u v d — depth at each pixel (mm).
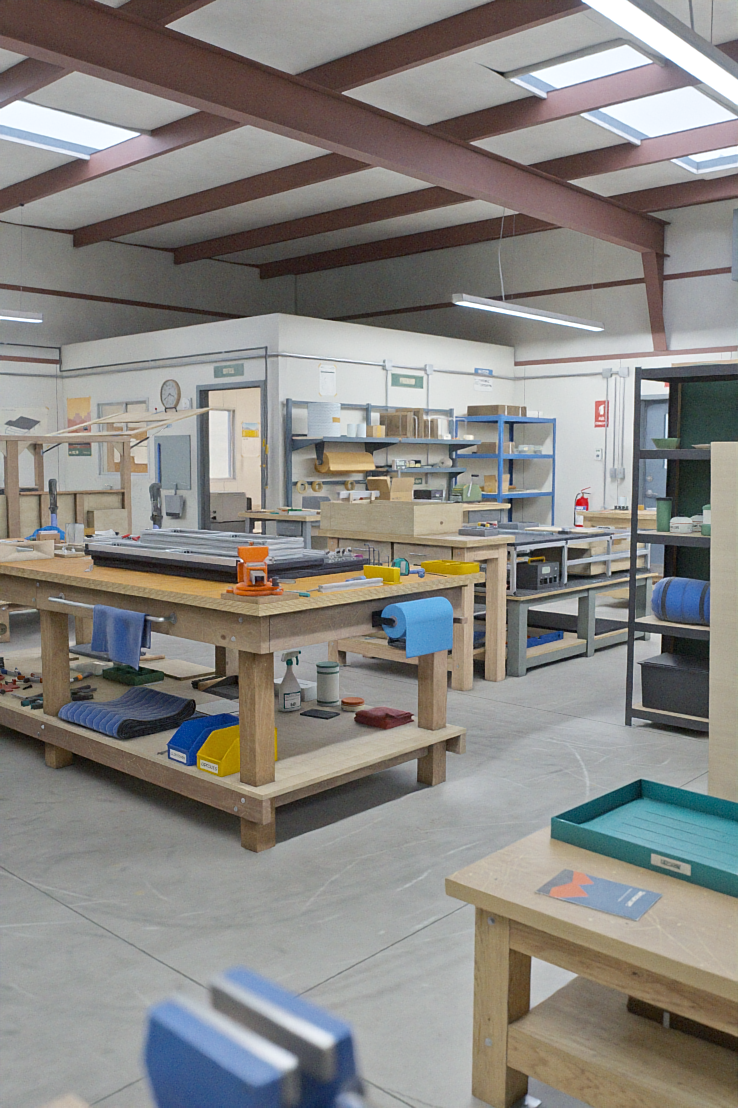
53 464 11316
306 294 13757
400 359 10033
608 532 7015
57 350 11257
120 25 5340
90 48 5218
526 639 6233
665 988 1774
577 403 10976
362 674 6289
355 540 6339
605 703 5544
